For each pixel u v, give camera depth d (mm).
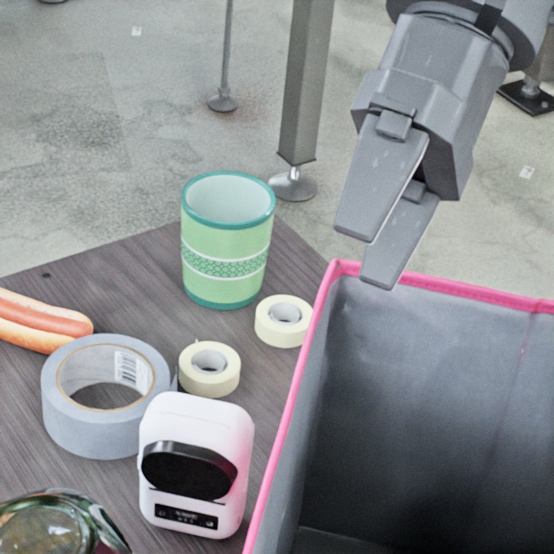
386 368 782
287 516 745
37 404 1000
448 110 551
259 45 2951
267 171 2490
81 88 2706
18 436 968
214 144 2558
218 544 898
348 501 869
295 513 822
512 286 2247
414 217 640
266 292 1148
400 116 545
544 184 2550
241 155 2531
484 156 2619
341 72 2874
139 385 1018
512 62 624
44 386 955
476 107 598
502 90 2852
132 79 2758
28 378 1024
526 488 820
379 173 548
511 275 2275
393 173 547
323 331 741
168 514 881
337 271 733
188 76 2791
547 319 731
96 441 942
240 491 860
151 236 1204
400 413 807
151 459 831
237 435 828
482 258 2311
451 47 569
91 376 1020
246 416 846
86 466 949
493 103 2821
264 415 1015
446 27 572
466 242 2349
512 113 2791
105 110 2634
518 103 2808
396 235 639
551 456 796
